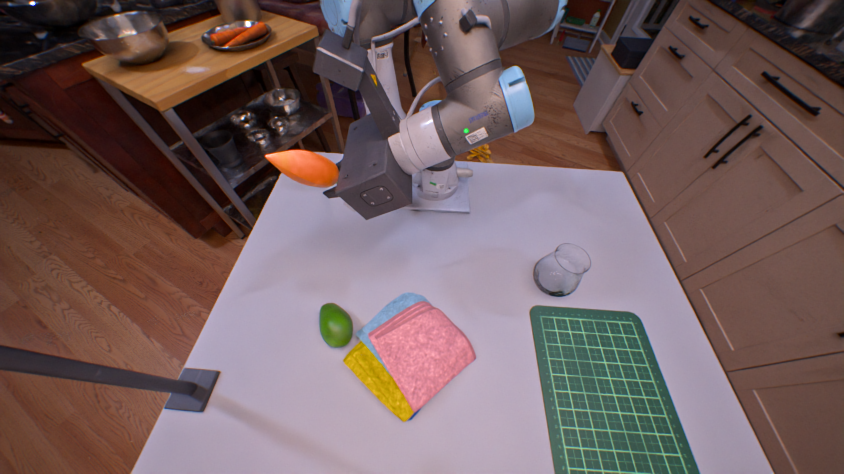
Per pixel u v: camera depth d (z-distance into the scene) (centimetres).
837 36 90.7
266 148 104.1
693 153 125.0
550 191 73.5
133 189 131.6
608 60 185.3
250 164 98.9
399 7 40.1
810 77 85.9
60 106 78.7
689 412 45.2
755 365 94.7
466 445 42.2
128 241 144.1
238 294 55.1
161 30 72.6
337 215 67.2
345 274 58.2
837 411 75.3
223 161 95.2
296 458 40.8
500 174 76.8
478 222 66.9
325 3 38.2
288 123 108.2
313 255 60.7
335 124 122.0
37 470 91.4
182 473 39.5
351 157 33.6
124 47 68.1
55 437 96.7
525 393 46.4
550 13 30.5
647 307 55.5
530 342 51.2
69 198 159.9
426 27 26.8
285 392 45.6
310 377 47.0
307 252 61.1
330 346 47.0
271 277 57.4
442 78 28.9
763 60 99.8
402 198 32.2
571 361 49.1
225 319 52.3
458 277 58.4
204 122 113.8
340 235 63.9
